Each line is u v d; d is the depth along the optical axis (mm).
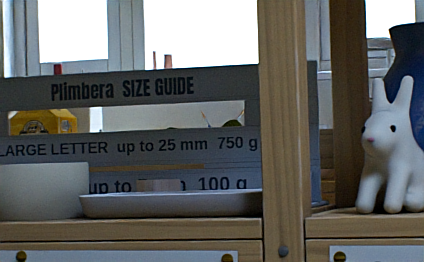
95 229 995
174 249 974
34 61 4310
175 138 1217
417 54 1085
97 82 1243
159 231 978
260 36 955
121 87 1235
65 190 1058
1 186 1050
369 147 956
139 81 1229
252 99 1194
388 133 955
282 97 949
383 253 922
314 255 939
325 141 1231
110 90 1239
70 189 1062
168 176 1218
